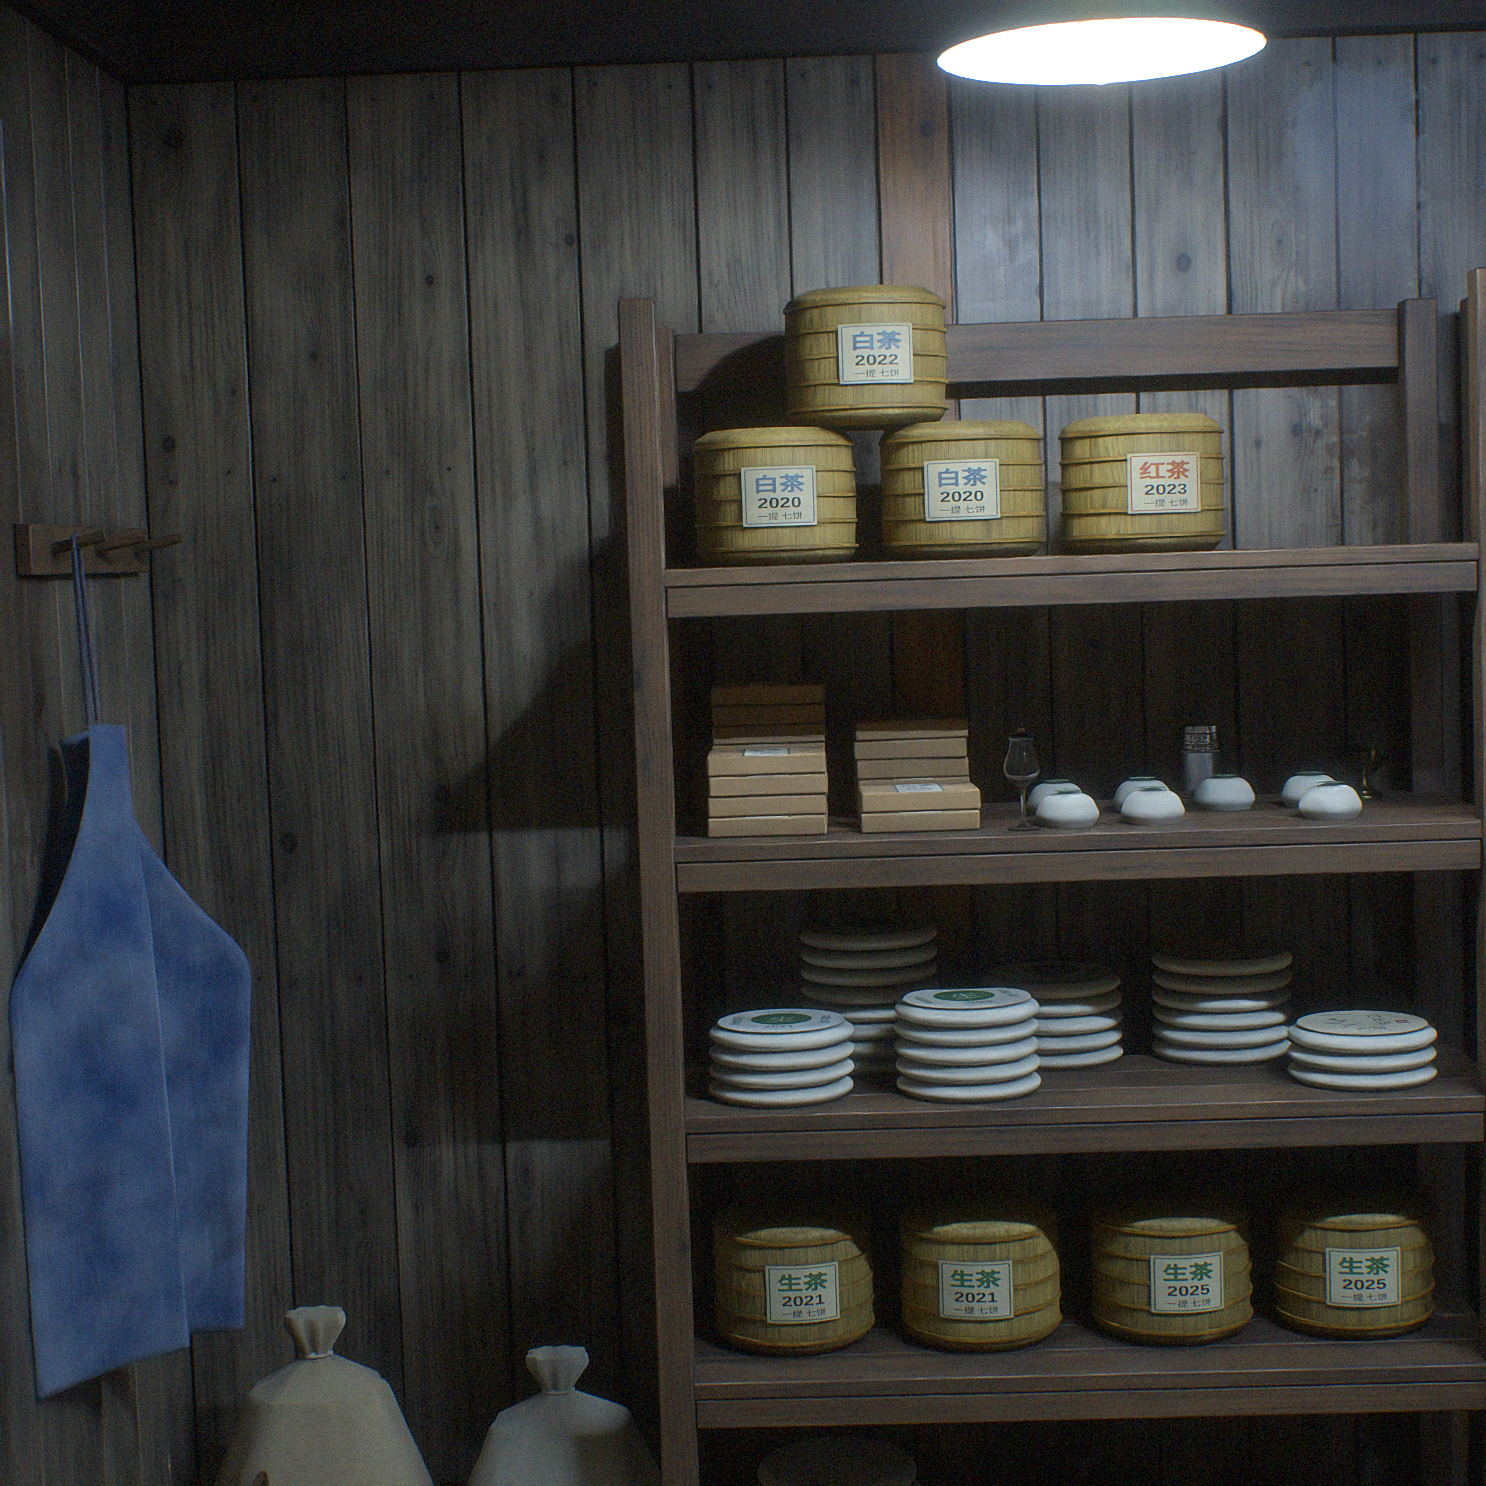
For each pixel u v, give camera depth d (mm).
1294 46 3423
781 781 3139
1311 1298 3216
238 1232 3167
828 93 3447
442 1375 3602
